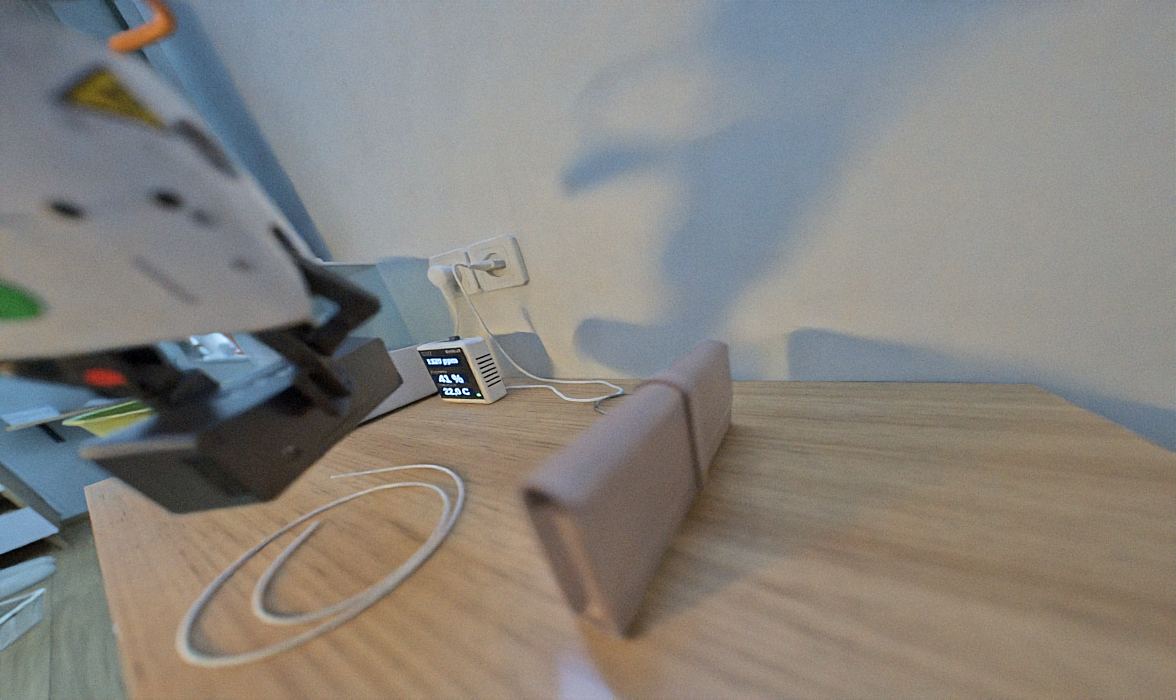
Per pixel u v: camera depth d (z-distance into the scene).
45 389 1.521
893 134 0.217
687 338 0.353
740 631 0.110
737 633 0.110
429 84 0.351
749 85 0.238
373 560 0.170
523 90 0.310
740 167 0.263
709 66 0.243
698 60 0.244
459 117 0.353
